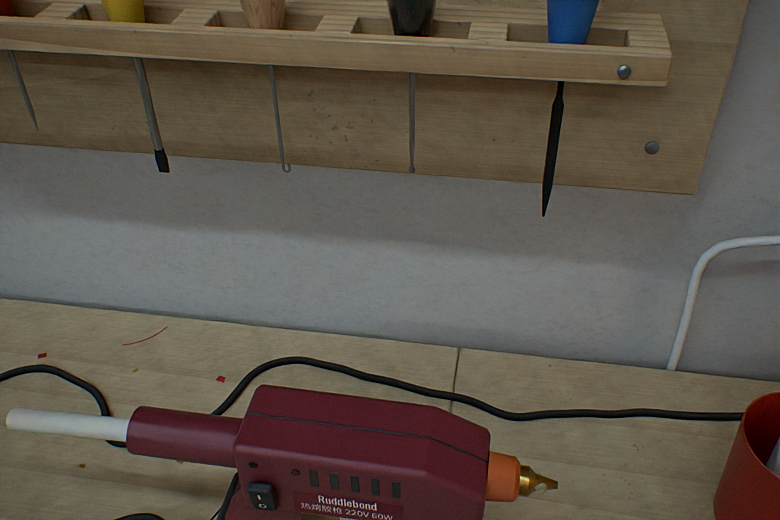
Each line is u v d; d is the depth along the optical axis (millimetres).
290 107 441
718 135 432
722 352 533
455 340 570
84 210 552
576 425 494
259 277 564
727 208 461
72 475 471
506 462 332
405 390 520
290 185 506
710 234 474
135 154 512
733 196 455
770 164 438
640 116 407
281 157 424
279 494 340
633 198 467
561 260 507
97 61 443
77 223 561
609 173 432
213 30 366
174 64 436
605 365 534
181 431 349
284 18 384
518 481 329
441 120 429
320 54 361
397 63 357
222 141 464
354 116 437
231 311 592
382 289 550
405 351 548
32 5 404
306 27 386
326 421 336
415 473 316
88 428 362
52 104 468
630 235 485
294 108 441
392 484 320
